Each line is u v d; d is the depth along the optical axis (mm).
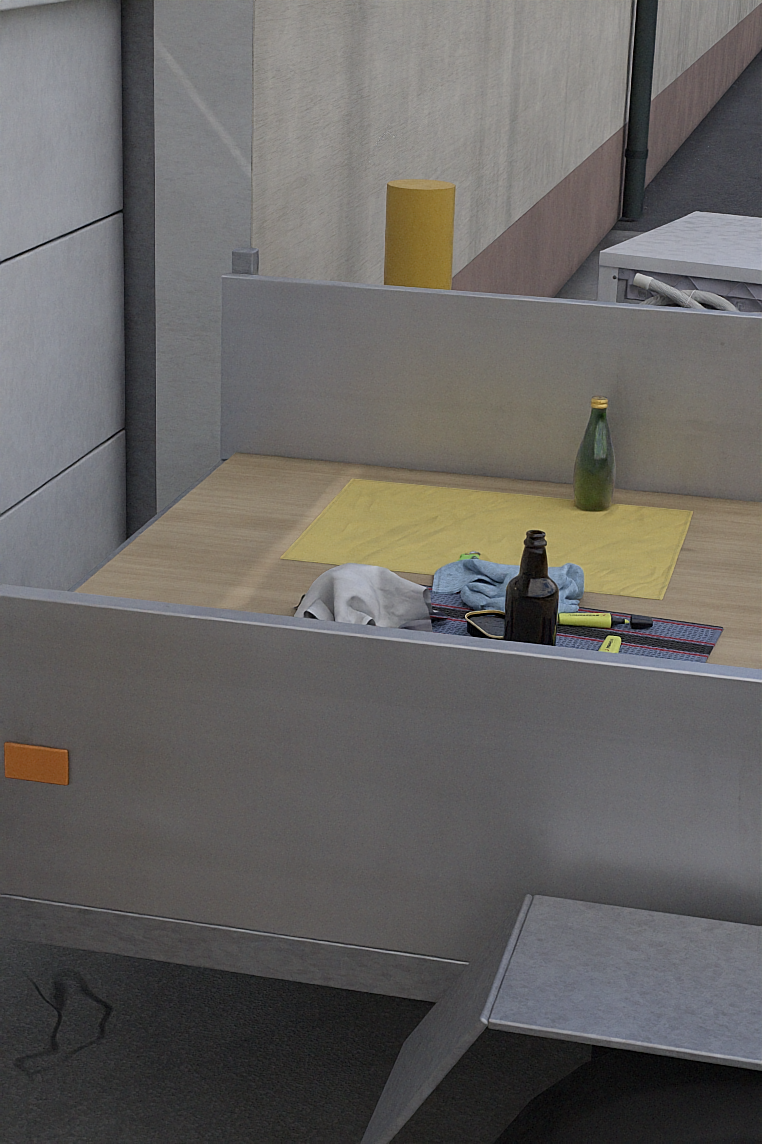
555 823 2038
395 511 3485
